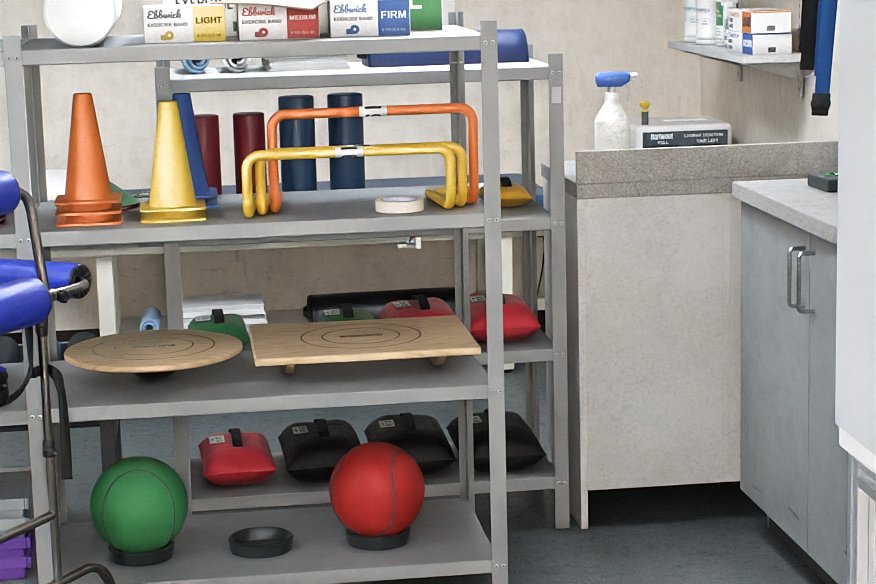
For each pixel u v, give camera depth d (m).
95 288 7.145
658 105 7.303
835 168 4.887
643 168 4.822
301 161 4.919
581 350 4.885
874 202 2.537
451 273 7.312
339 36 4.207
